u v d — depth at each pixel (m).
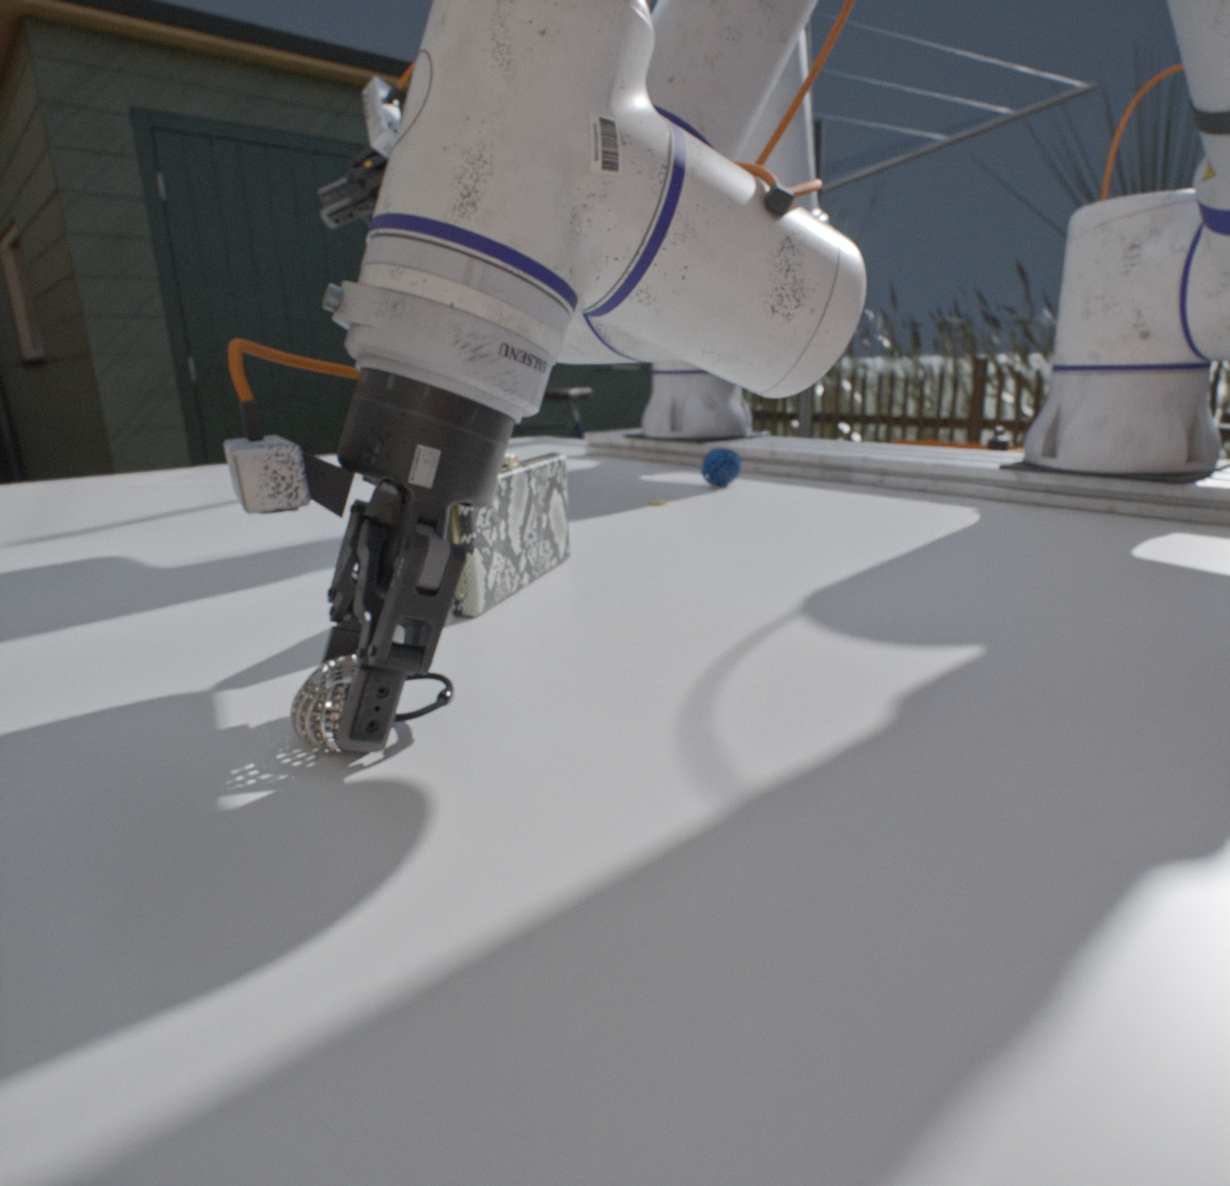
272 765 0.366
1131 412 0.858
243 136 3.174
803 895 0.269
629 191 0.358
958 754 0.361
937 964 0.237
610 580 0.664
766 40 0.528
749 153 1.147
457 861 0.292
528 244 0.340
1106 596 0.588
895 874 0.278
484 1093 0.198
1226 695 0.416
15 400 5.347
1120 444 0.858
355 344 0.350
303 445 3.553
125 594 0.656
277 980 0.237
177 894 0.277
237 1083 0.203
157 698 0.444
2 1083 0.204
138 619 0.588
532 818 0.318
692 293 0.394
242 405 0.352
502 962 0.242
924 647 0.494
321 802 0.334
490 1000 0.227
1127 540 0.761
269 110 3.215
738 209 0.387
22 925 0.263
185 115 3.037
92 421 3.228
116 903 0.273
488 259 0.334
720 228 0.383
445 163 0.330
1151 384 0.849
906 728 0.387
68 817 0.327
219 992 0.233
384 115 0.807
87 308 2.942
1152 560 0.686
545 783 0.344
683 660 0.482
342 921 0.261
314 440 3.581
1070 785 0.333
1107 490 0.888
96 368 2.996
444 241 0.331
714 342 0.422
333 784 0.348
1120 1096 0.193
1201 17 0.610
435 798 0.334
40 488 1.290
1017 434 3.682
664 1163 0.180
